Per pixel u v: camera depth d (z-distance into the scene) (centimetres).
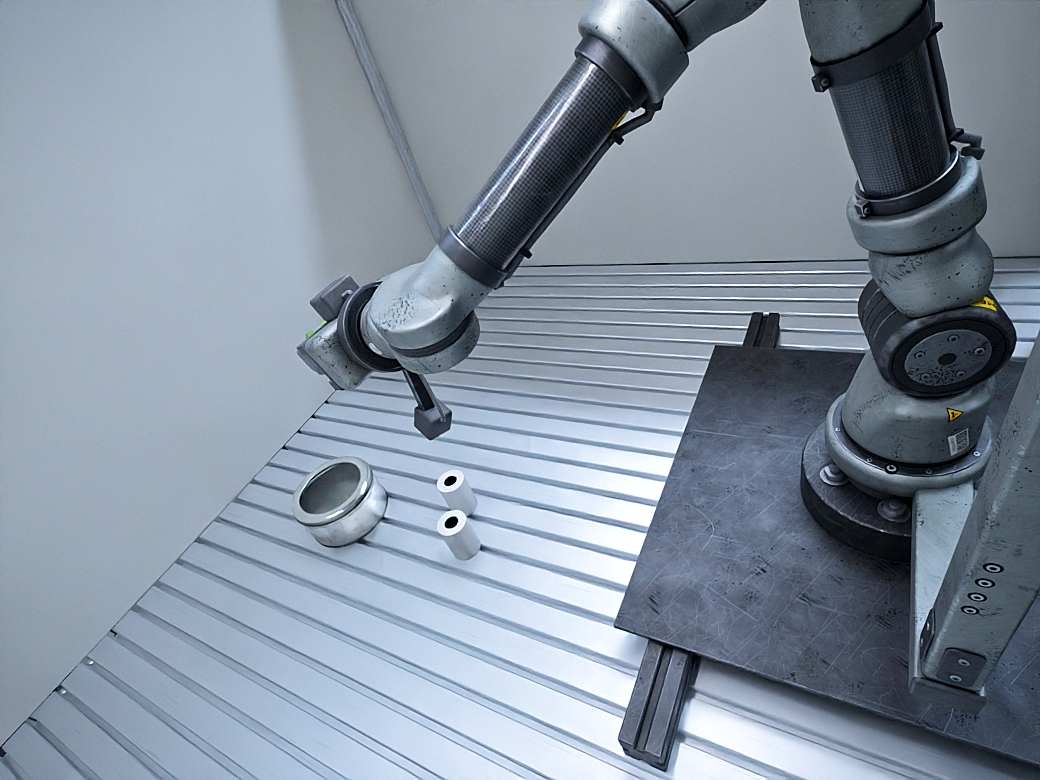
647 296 105.9
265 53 92.6
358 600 73.1
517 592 68.7
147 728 68.0
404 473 89.1
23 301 69.3
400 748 57.8
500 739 55.7
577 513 73.9
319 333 43.0
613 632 60.4
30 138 68.2
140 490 83.3
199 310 87.9
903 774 46.0
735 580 55.9
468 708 58.8
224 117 88.0
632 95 29.8
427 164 121.6
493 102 105.1
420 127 115.9
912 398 44.8
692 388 84.4
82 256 74.0
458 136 113.4
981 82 73.5
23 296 69.2
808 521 58.3
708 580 56.7
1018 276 82.3
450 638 65.5
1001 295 80.4
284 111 96.7
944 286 38.4
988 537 27.2
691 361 88.9
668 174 100.1
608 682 56.8
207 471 91.8
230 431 94.5
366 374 44.3
